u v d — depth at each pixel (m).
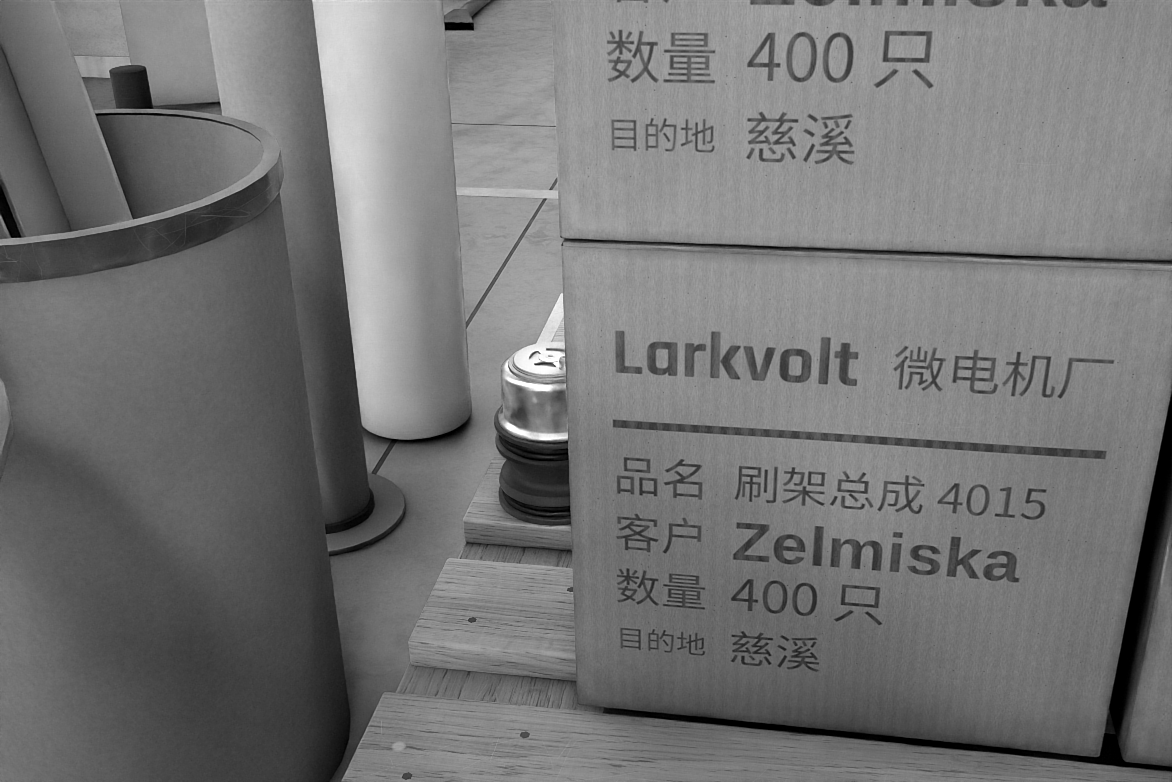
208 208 0.738
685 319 0.690
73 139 0.873
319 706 0.942
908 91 0.617
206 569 0.817
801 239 0.658
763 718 0.801
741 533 0.743
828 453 0.711
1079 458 0.686
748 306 0.681
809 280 0.669
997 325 0.662
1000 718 0.770
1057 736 0.769
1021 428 0.684
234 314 0.779
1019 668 0.752
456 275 1.367
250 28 1.044
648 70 0.632
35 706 0.831
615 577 0.772
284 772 0.919
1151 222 0.625
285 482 0.856
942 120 0.620
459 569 0.956
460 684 0.877
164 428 0.765
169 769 0.861
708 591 0.765
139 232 0.711
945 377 0.679
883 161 0.634
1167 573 0.708
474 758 0.783
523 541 1.015
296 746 0.923
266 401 0.821
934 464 0.702
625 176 0.658
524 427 0.981
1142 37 0.589
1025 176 0.625
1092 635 0.734
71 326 0.717
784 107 0.629
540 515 1.005
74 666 0.812
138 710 0.834
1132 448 0.679
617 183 0.661
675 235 0.668
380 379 1.382
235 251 0.769
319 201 1.127
